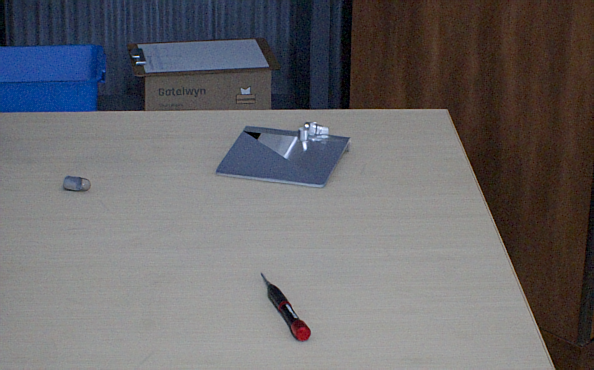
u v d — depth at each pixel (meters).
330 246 1.686
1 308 1.542
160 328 1.511
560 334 2.913
